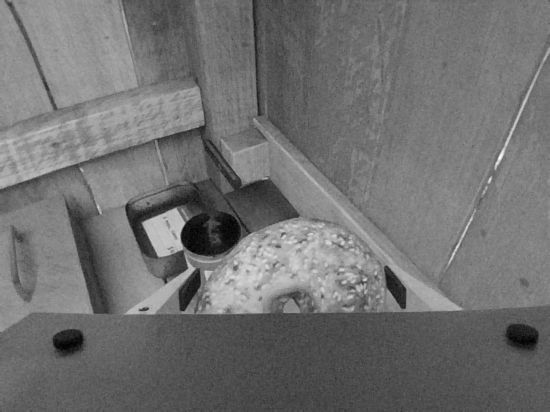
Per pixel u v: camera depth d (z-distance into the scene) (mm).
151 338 80
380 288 176
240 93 587
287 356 72
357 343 76
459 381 62
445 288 386
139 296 551
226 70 552
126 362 71
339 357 71
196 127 624
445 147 322
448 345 74
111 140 565
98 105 545
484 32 252
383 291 177
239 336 80
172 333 82
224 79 559
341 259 176
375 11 333
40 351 74
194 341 79
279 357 72
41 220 530
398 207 407
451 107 302
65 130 521
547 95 230
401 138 365
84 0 475
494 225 305
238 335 81
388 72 348
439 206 353
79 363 70
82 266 483
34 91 513
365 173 436
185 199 681
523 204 274
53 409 57
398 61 339
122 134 568
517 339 72
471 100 283
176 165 710
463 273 355
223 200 688
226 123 609
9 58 473
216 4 485
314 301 177
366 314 89
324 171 517
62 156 542
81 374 67
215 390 62
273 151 590
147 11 522
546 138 240
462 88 286
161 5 526
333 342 77
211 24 499
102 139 557
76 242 512
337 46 398
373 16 338
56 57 501
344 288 172
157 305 146
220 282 177
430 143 335
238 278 176
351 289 171
